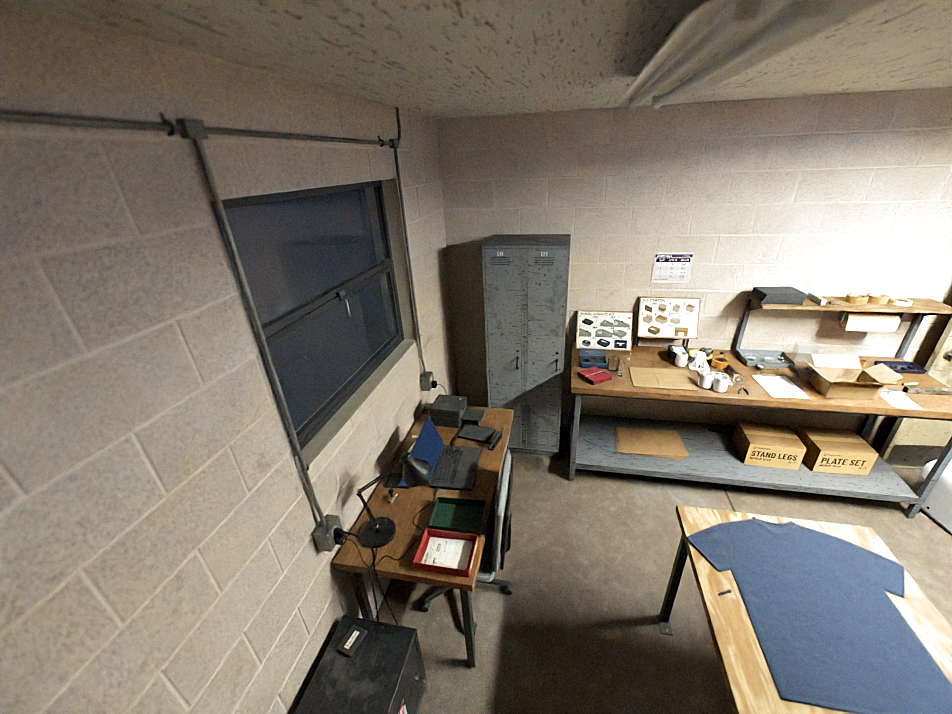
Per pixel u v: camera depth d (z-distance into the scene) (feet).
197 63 3.350
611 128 8.618
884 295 8.704
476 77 4.805
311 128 4.849
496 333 9.729
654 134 8.513
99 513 2.807
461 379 12.325
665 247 9.488
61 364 2.557
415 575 5.519
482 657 6.720
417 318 8.454
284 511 4.737
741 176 8.556
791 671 4.116
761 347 10.122
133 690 3.106
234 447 3.955
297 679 5.164
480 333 11.474
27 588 2.443
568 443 11.654
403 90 5.468
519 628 7.113
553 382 10.046
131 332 2.952
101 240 2.730
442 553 5.795
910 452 10.024
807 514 9.096
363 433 6.566
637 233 9.464
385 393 7.309
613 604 7.433
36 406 2.439
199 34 2.908
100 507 2.812
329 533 5.302
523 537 8.818
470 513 6.442
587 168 9.047
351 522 6.328
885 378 7.926
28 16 2.307
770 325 9.836
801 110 7.872
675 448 10.214
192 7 2.425
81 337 2.653
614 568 8.079
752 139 8.230
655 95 5.158
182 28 2.773
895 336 9.407
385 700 4.996
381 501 6.752
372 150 6.348
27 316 2.374
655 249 9.550
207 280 3.553
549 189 9.397
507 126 8.973
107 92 2.717
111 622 2.926
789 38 2.391
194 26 2.744
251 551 4.250
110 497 2.871
